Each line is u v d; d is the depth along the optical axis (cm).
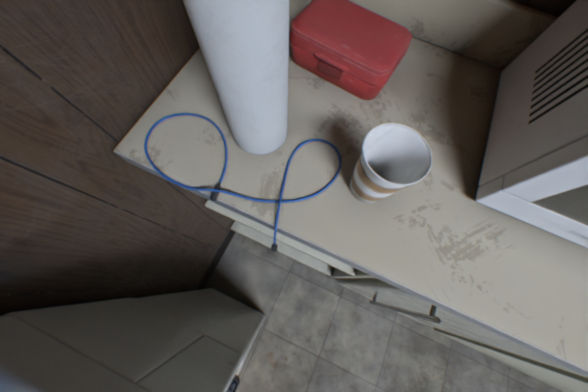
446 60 49.1
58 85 28.4
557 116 28.9
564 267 36.1
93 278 46.4
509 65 44.9
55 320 33.3
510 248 36.6
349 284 92.8
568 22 34.3
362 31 39.8
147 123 40.2
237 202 36.6
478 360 111.8
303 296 116.6
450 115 44.4
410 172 31.4
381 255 35.1
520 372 111.1
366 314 115.6
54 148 30.8
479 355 112.5
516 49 44.9
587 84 26.8
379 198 33.9
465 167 40.9
